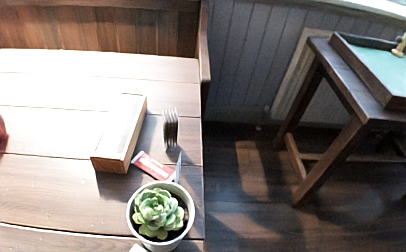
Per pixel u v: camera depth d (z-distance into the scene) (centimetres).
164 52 123.6
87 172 43.1
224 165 138.1
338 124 166.4
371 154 154.3
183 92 62.7
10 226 34.3
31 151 45.0
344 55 91.8
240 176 133.7
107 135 44.3
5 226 34.1
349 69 87.7
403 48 102.1
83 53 72.6
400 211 123.3
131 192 41.1
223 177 132.2
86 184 41.3
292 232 112.5
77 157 45.2
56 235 34.5
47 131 49.0
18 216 35.6
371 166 146.5
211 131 156.8
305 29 113.4
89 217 37.2
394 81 82.8
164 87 63.5
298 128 166.4
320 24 116.7
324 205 124.3
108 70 67.0
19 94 56.6
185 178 44.1
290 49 127.1
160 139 50.3
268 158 144.7
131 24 112.7
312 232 113.0
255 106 156.9
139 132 51.1
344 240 110.5
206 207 118.7
